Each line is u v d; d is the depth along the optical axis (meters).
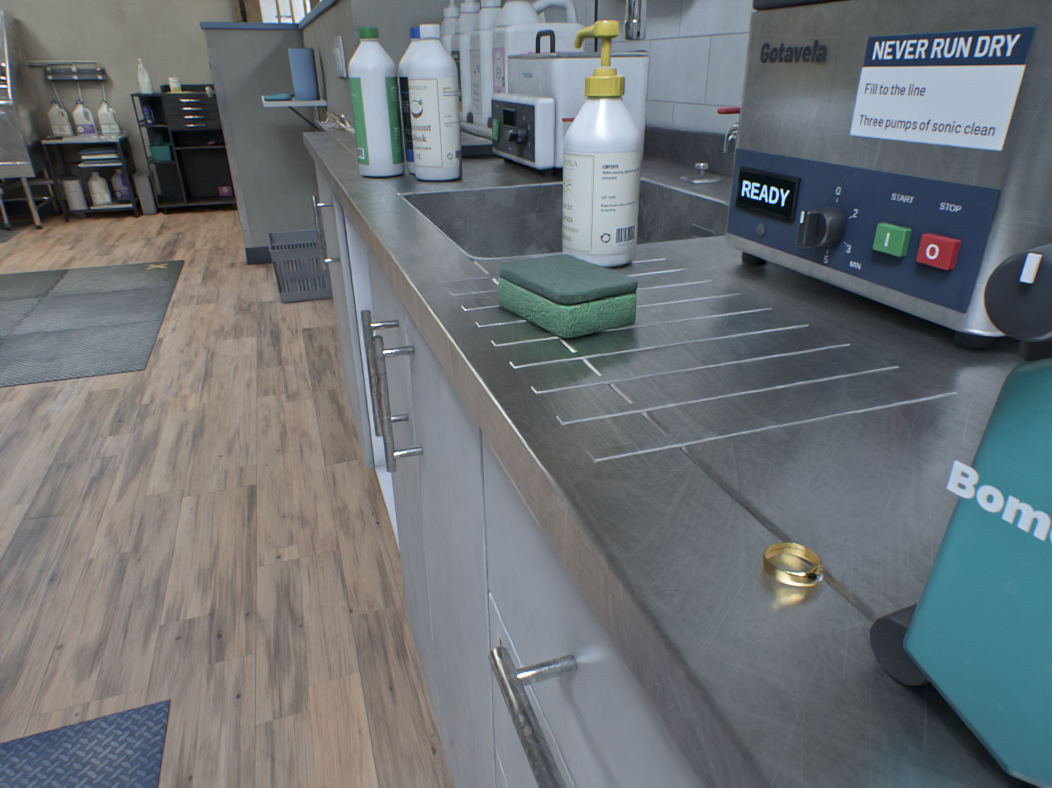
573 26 1.414
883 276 0.481
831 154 0.511
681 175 1.144
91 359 2.865
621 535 0.277
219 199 5.897
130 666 1.408
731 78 1.093
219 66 3.799
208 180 6.009
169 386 2.637
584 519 0.287
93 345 3.009
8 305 3.529
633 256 0.649
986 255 0.412
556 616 0.410
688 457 0.331
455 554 0.720
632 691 0.315
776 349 0.449
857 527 0.280
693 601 0.242
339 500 1.927
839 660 0.218
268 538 1.777
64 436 2.290
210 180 6.014
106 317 3.345
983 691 0.178
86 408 2.476
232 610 1.545
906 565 0.259
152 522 1.849
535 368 0.430
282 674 1.380
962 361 0.429
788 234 0.564
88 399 2.543
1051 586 0.157
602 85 0.586
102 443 2.243
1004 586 0.167
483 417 0.419
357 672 1.381
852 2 0.475
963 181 0.418
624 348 0.454
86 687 1.363
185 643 1.460
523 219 1.100
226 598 1.580
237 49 3.794
